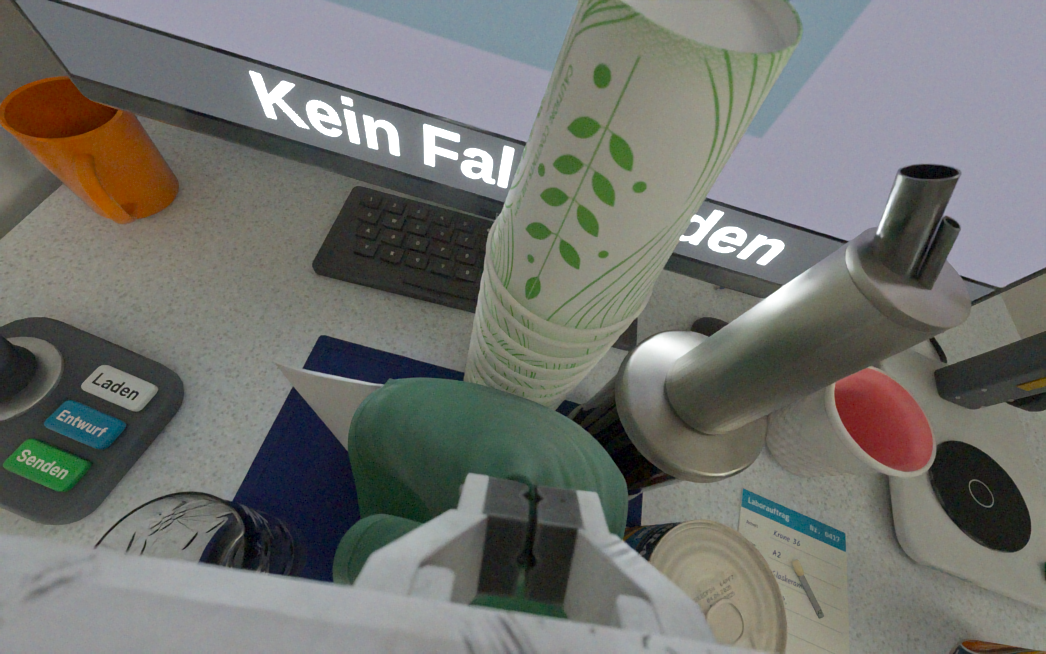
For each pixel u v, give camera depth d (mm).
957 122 164
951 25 140
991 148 170
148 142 384
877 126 172
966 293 135
